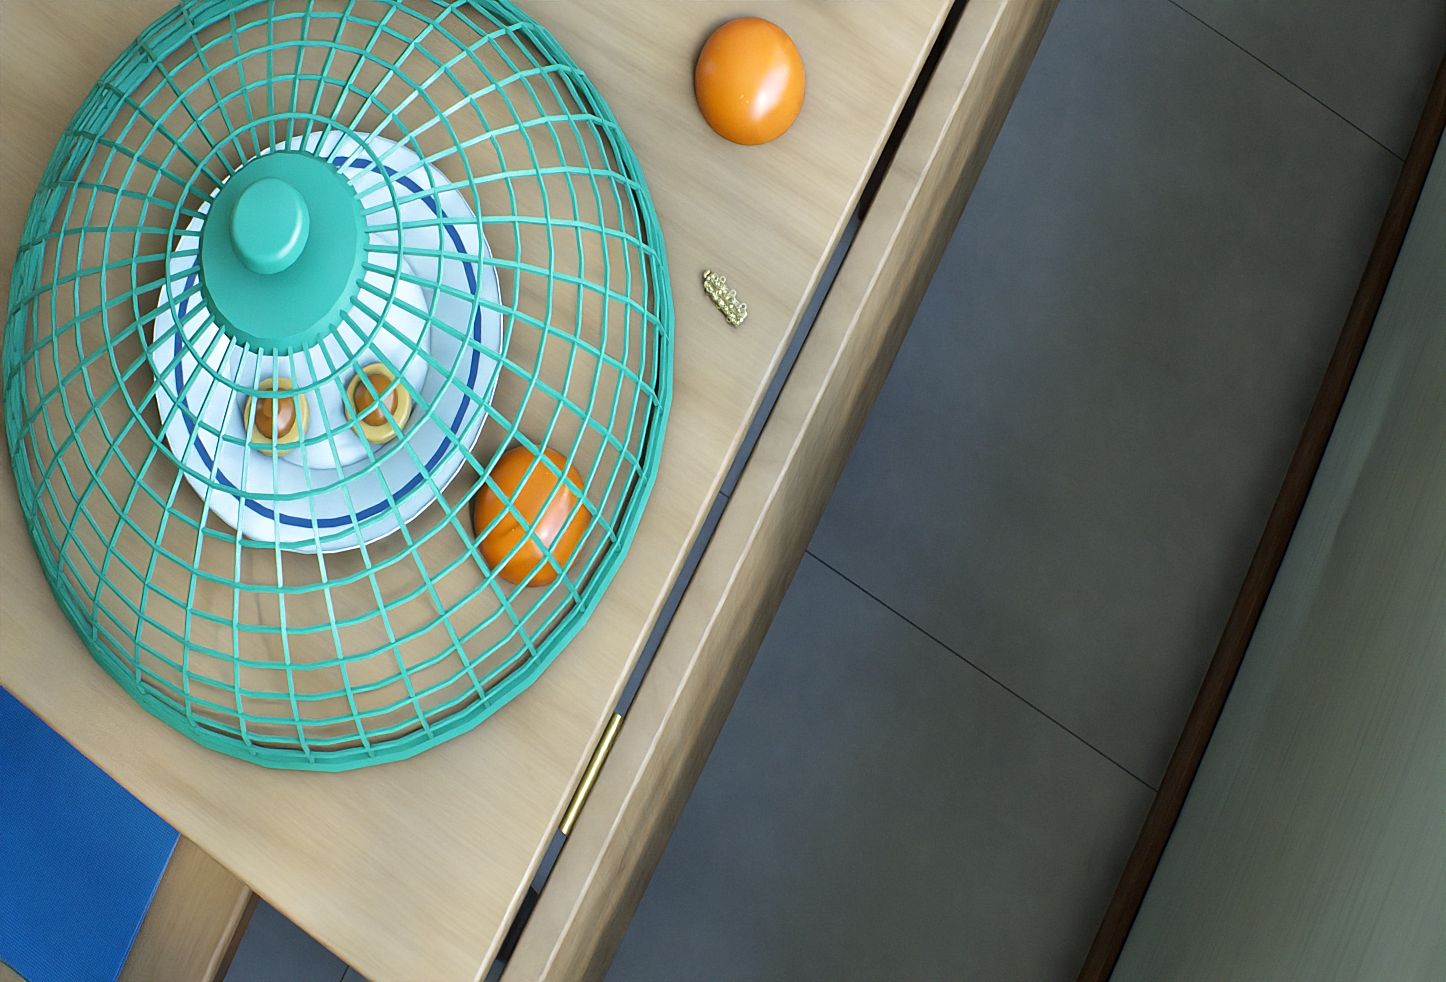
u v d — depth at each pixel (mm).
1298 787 1234
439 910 1001
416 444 1040
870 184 1794
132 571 949
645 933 1737
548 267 970
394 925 999
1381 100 1907
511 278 1072
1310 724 1283
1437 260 1542
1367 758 1083
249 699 1024
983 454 1829
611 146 1088
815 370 1087
